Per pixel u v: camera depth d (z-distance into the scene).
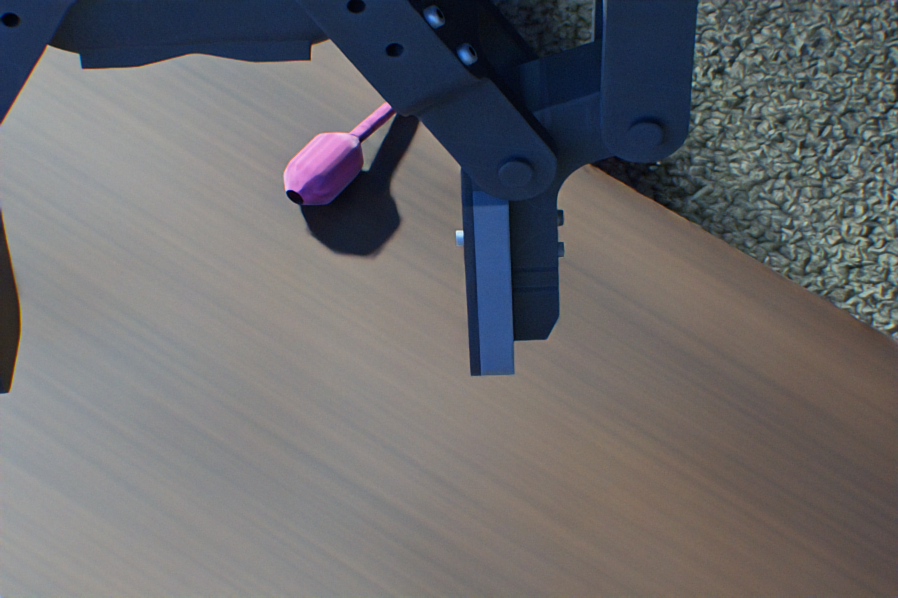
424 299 0.481
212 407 0.464
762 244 1.306
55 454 0.455
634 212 0.497
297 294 0.479
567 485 0.462
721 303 0.487
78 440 0.457
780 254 1.304
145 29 0.358
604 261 0.490
